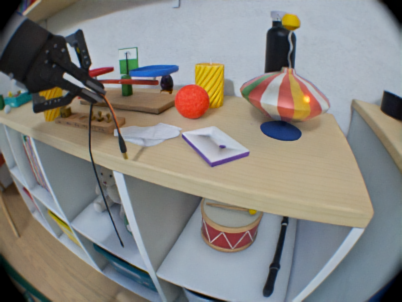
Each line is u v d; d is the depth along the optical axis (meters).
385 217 0.219
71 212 0.615
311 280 0.289
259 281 0.463
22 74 0.161
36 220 1.053
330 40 0.425
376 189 0.278
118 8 0.591
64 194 0.581
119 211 0.687
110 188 0.664
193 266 0.515
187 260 0.532
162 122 0.421
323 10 0.390
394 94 0.364
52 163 0.523
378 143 0.300
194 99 0.391
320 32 0.426
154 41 0.613
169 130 0.377
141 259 0.525
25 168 0.694
